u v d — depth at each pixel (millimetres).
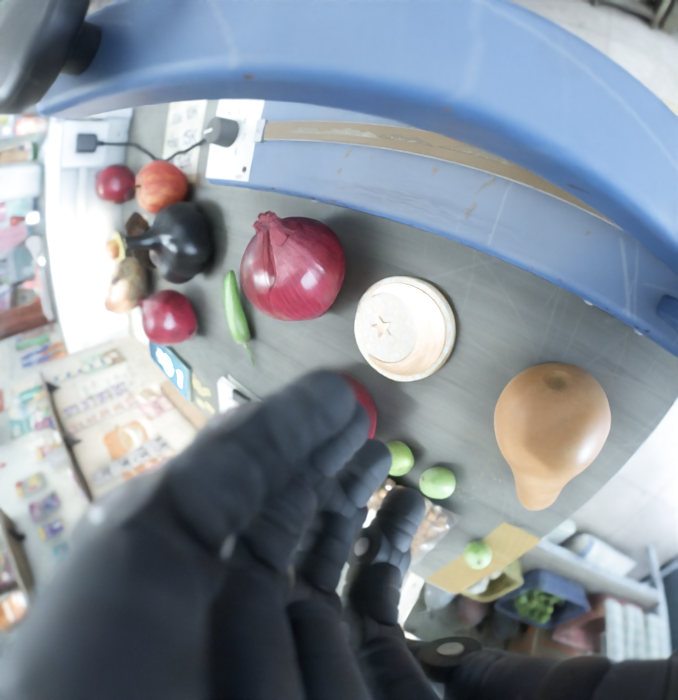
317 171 138
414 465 230
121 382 1518
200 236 253
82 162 307
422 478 202
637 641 232
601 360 127
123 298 358
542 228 91
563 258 90
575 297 128
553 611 593
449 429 201
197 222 248
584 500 149
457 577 242
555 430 102
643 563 585
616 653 229
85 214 360
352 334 224
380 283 186
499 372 168
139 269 380
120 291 351
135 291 374
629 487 630
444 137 96
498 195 96
